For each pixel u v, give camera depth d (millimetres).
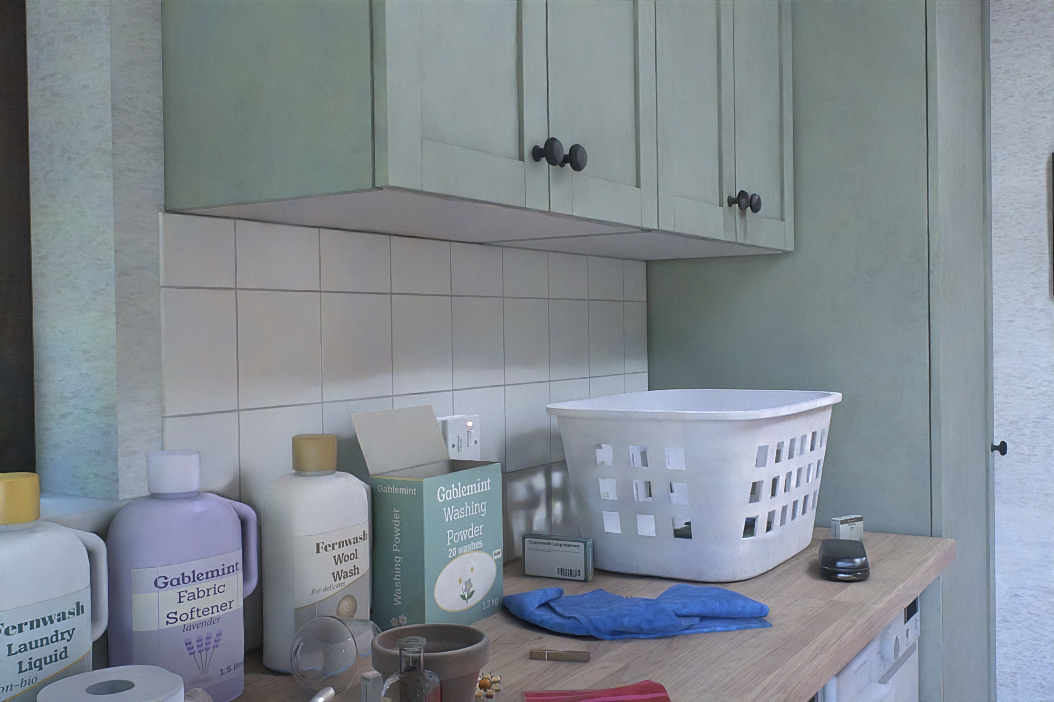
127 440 1211
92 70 1211
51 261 1257
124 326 1208
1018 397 2488
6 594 932
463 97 1203
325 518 1271
